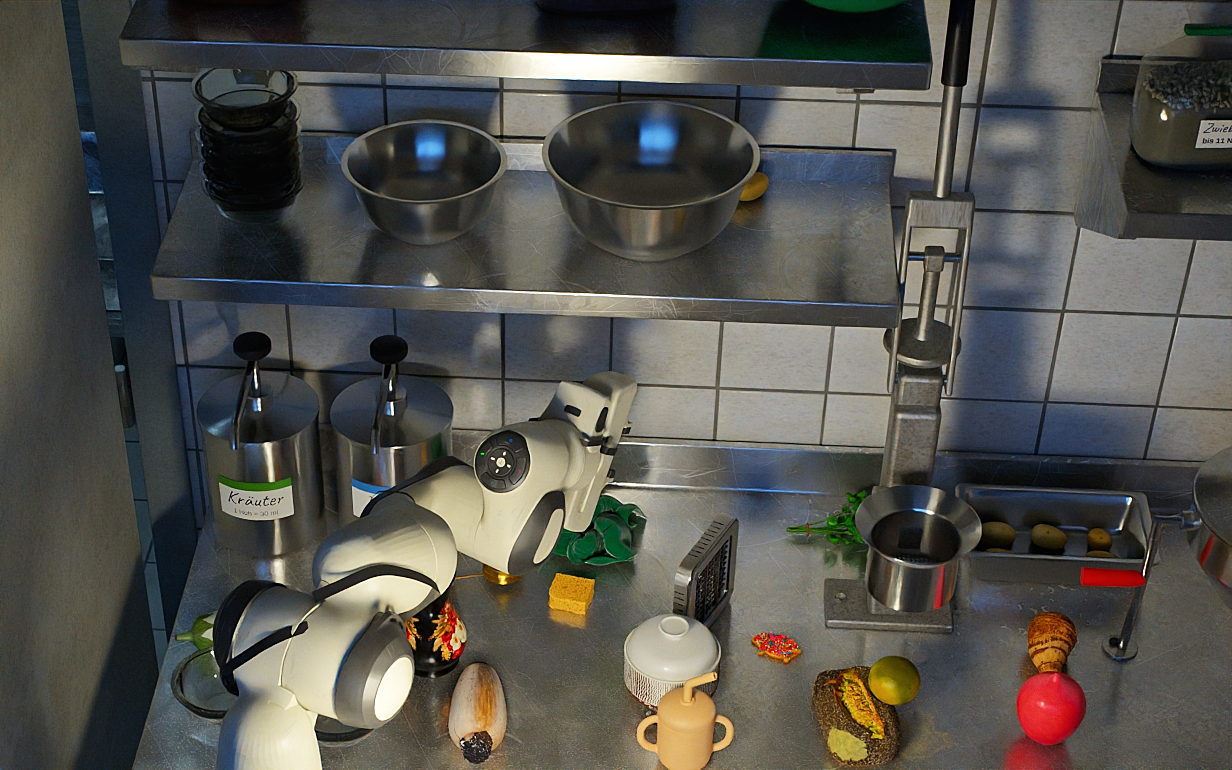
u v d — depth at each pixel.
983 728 2.852
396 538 2.298
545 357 3.129
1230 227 2.556
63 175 2.814
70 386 2.896
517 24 2.539
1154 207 2.562
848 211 2.828
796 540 3.143
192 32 2.533
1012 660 2.948
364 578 2.255
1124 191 2.590
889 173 2.872
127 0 2.819
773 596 3.052
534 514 2.534
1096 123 2.754
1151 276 2.958
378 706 2.221
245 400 2.929
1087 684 2.912
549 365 3.137
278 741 2.216
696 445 3.184
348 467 3.040
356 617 2.246
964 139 2.850
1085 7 2.720
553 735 2.851
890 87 2.480
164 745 2.845
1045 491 3.118
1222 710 2.872
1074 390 3.087
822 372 3.105
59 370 2.839
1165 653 2.955
